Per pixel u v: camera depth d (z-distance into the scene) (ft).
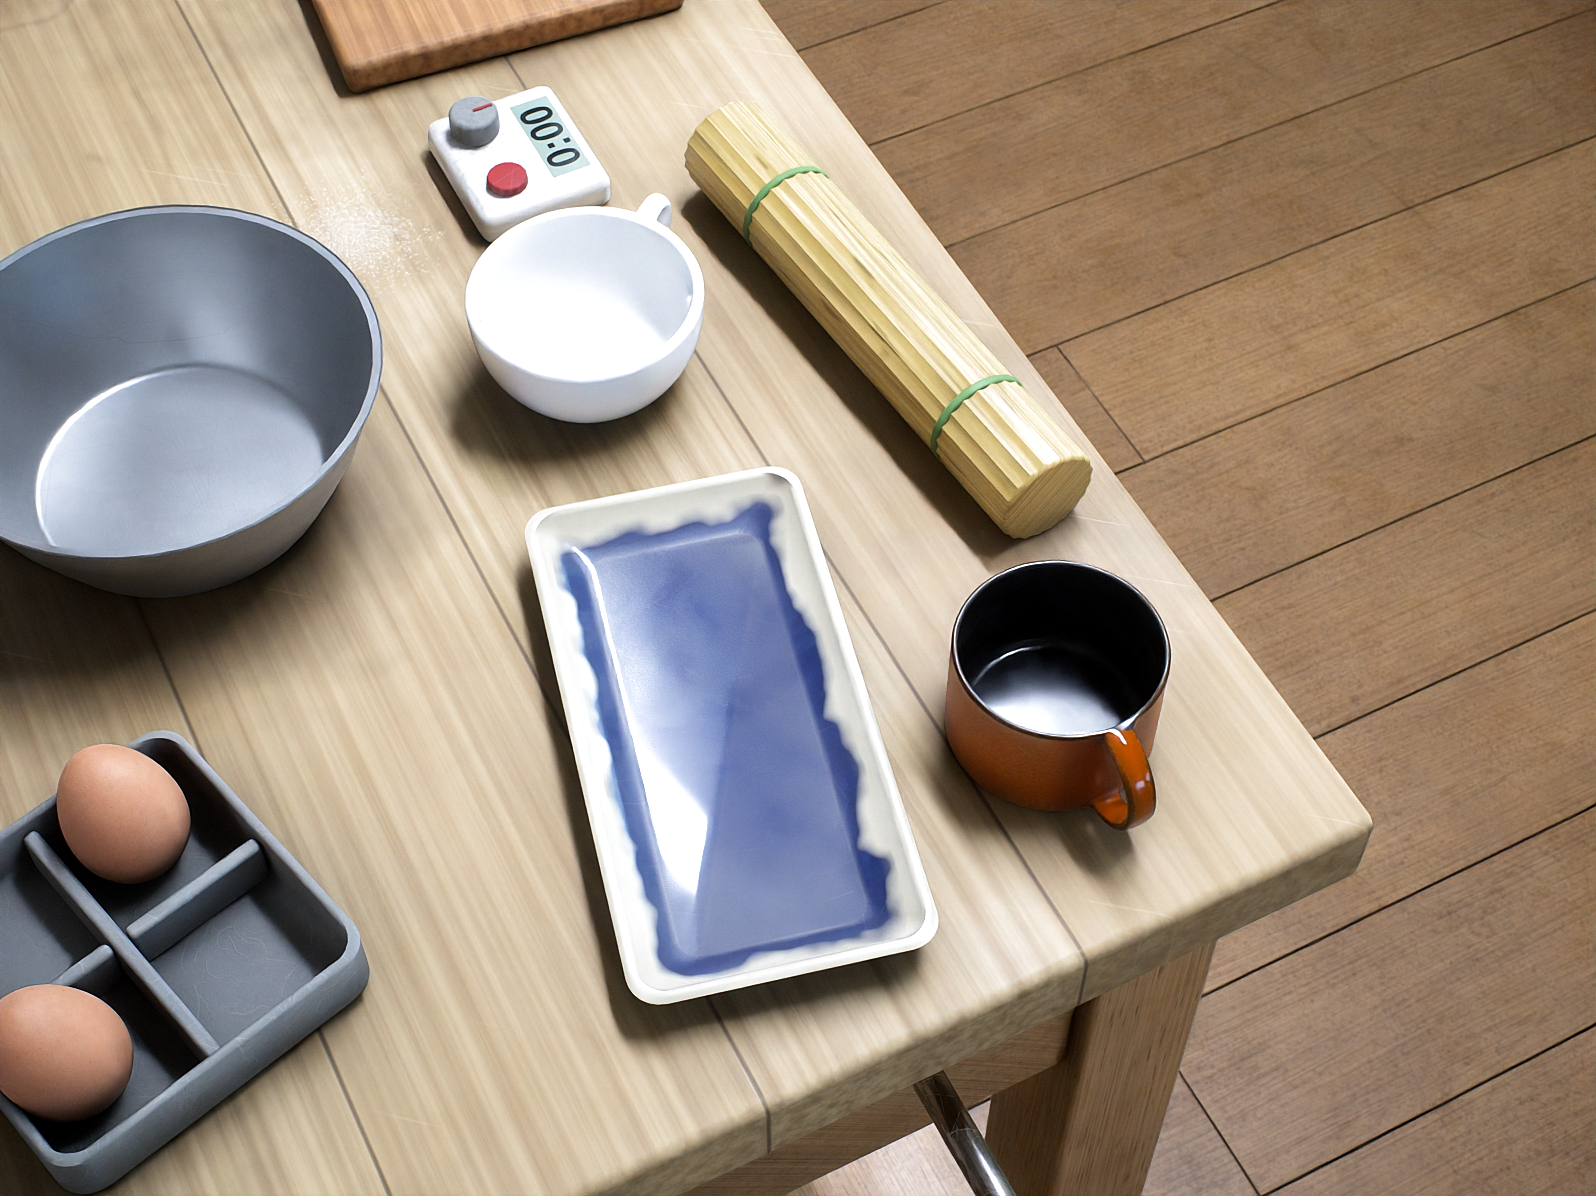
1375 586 6.703
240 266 3.346
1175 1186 5.660
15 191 3.656
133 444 3.341
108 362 3.387
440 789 3.025
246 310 3.378
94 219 3.299
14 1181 2.715
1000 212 7.570
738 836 2.958
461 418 3.387
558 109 3.677
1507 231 7.526
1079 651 3.133
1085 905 2.928
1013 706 3.084
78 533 3.248
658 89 3.791
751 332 3.485
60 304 3.322
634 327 3.454
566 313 3.466
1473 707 6.464
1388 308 7.329
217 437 3.349
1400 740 6.402
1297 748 3.063
